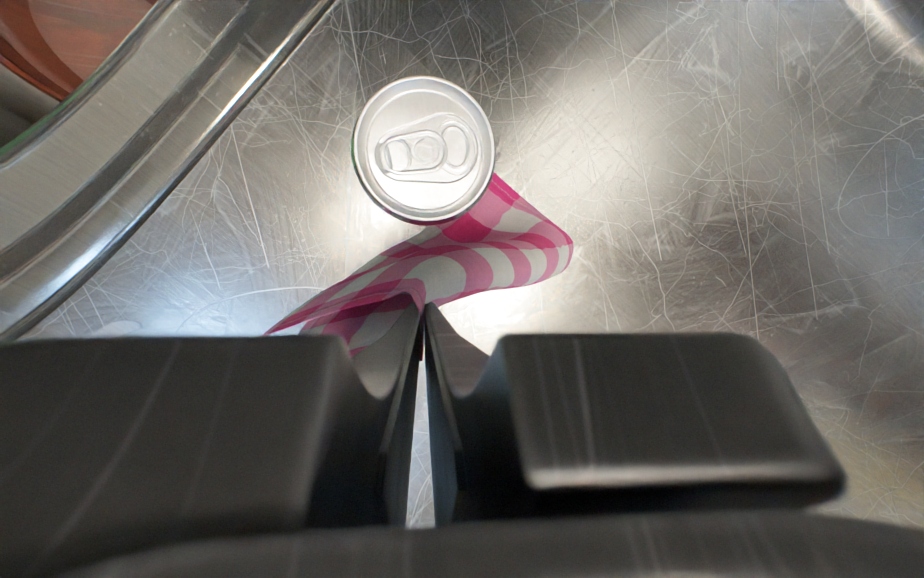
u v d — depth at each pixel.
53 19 0.456
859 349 0.360
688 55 0.307
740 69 0.313
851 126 0.330
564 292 0.323
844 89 0.324
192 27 0.274
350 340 0.172
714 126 0.317
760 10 0.308
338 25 0.277
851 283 0.350
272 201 0.288
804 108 0.323
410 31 0.283
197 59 0.276
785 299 0.346
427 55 0.286
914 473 0.381
